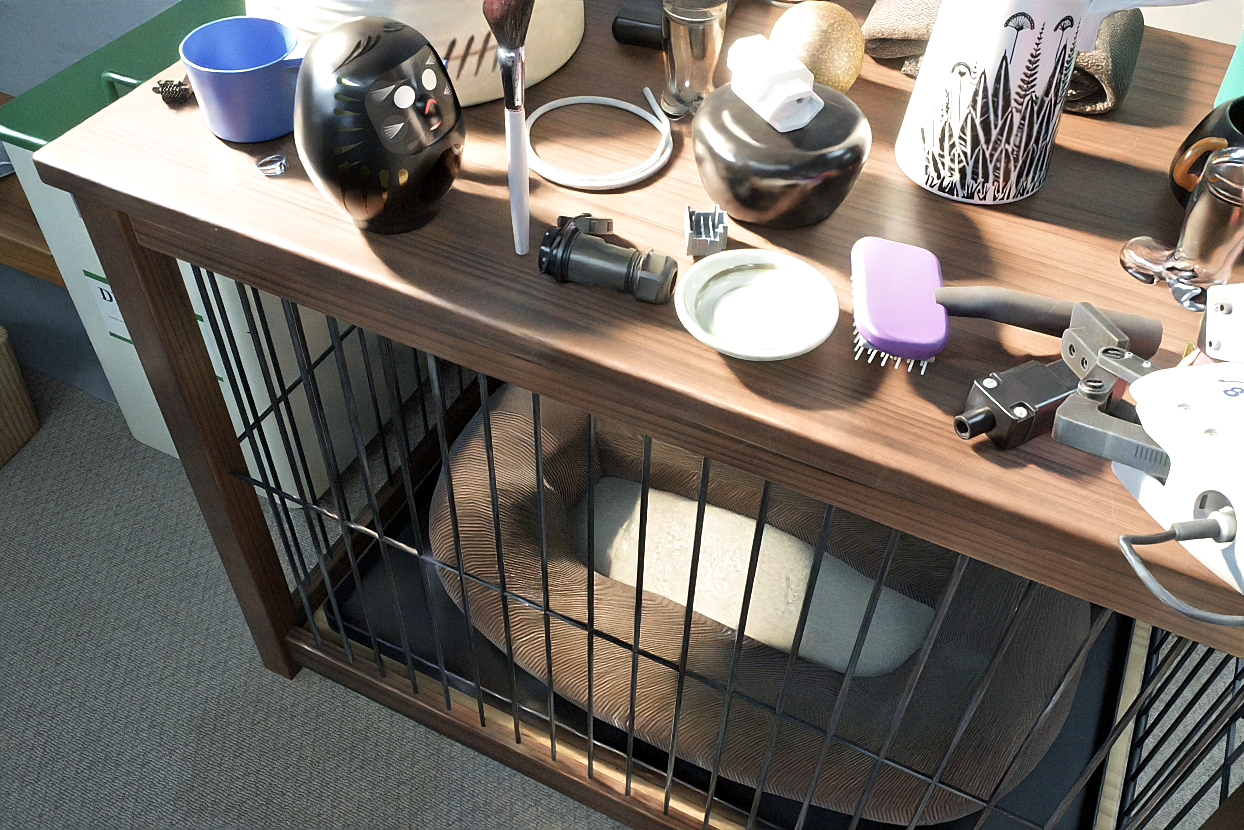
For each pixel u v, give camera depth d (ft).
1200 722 3.077
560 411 4.111
